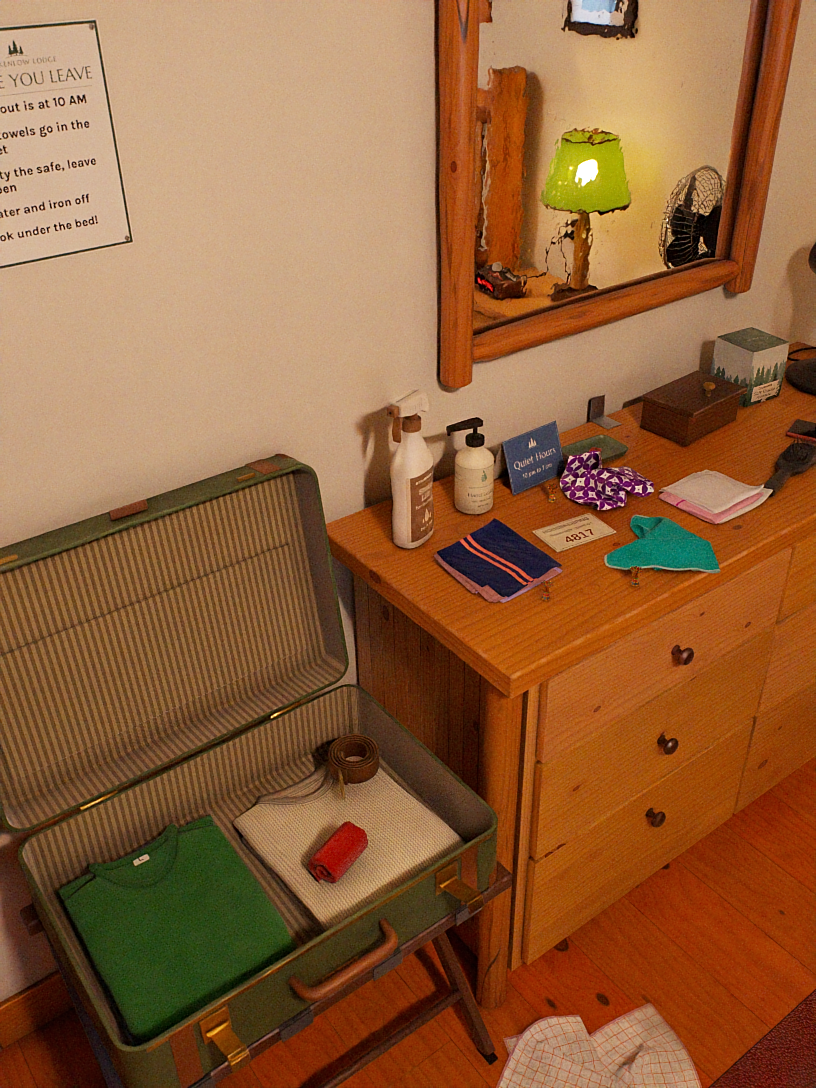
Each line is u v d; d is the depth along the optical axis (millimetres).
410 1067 1852
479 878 1549
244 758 1723
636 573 1618
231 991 1299
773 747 2189
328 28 1433
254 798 1737
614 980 1991
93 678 1593
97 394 1461
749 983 1980
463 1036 1900
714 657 1835
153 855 1591
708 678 1857
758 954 2034
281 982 1350
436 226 1698
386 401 1798
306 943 1356
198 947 1445
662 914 2118
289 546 1741
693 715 1885
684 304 2191
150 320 1461
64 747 1596
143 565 1595
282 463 1640
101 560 1551
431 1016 1814
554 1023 1893
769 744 2168
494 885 1592
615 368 2144
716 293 2243
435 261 1729
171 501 1543
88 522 1505
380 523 1806
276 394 1649
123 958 1426
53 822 1754
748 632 1874
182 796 1672
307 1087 1824
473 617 1566
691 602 1701
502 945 1846
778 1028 1898
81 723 1602
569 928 1960
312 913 1490
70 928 1524
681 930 2084
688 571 1660
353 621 1992
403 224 1656
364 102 1517
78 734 1604
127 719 1648
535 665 1469
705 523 1784
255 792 1748
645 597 1601
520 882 1800
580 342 2041
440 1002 1832
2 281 1314
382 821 1622
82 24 1238
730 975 1996
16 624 1500
